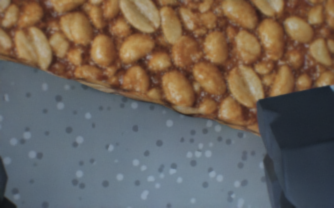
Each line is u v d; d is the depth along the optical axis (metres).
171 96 0.174
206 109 0.177
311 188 0.086
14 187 0.179
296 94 0.096
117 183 0.185
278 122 0.089
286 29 0.180
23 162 0.179
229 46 0.177
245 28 0.178
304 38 0.182
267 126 0.094
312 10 0.183
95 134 0.184
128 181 0.186
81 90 0.182
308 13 0.182
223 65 0.177
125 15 0.170
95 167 0.184
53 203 0.181
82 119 0.183
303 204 0.087
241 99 0.178
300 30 0.182
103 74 0.170
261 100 0.096
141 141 0.187
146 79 0.172
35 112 0.180
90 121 0.183
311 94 0.095
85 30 0.168
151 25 0.172
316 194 0.086
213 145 0.192
